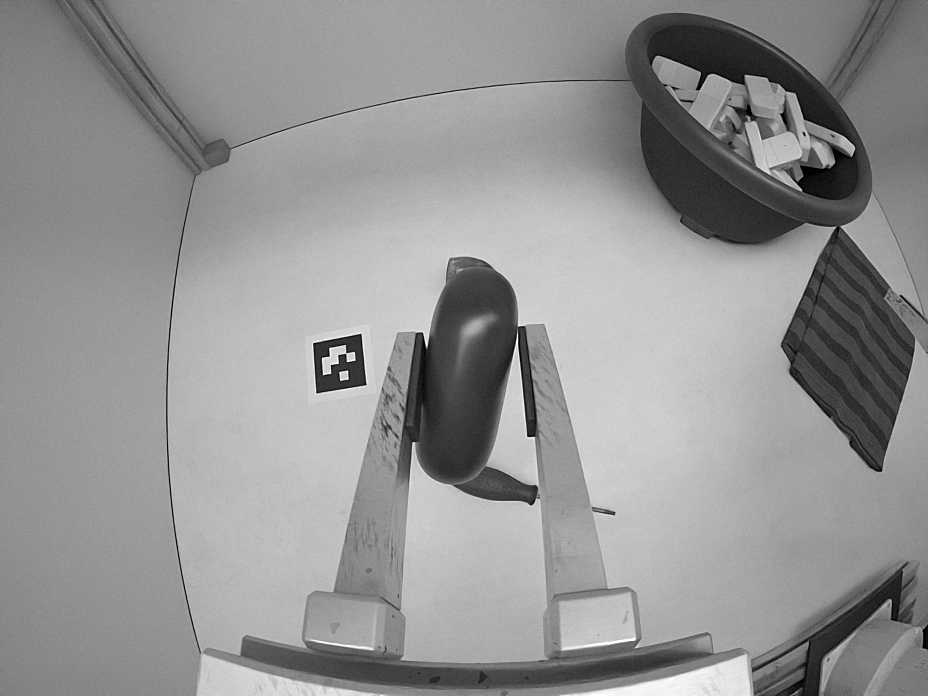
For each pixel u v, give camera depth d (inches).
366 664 2.36
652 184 16.87
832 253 14.97
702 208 13.99
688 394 14.34
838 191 11.36
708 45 13.51
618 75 18.58
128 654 8.61
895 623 7.29
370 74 17.17
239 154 19.18
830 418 13.44
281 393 15.39
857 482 12.47
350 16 13.63
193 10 10.56
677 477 13.57
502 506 13.81
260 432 15.02
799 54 14.57
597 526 13.37
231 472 14.66
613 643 2.22
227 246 17.49
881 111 12.88
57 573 7.14
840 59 13.65
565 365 14.97
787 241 15.77
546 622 2.68
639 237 16.17
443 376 4.18
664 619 12.14
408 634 12.72
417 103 19.02
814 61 14.69
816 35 12.63
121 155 12.71
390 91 18.51
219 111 16.66
